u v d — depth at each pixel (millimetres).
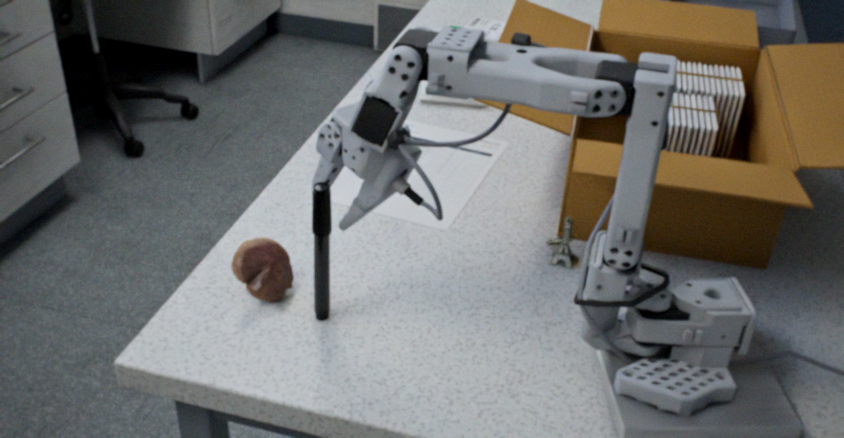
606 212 660
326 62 3360
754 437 642
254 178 2602
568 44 973
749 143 996
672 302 655
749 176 740
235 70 3259
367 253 825
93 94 2733
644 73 549
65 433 1737
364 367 693
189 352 699
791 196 698
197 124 2879
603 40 1050
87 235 2316
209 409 735
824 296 799
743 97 949
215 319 735
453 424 646
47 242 2282
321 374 684
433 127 1051
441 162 979
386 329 733
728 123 971
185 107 2875
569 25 1021
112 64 3256
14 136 2127
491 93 571
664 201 816
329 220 681
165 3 3012
